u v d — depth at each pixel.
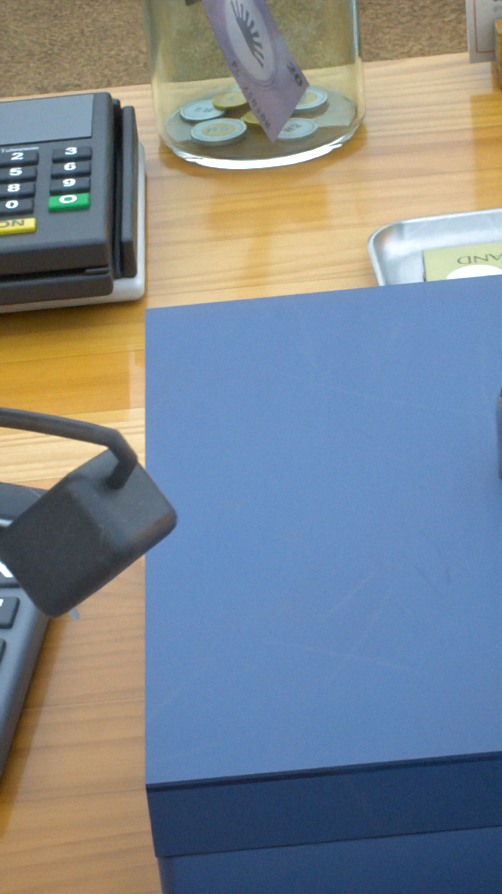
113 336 0.997
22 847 0.721
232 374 0.761
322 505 0.690
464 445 0.711
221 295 1.020
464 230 1.036
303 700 0.611
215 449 0.722
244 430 0.730
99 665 0.798
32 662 0.789
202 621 0.645
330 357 0.765
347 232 1.062
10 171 1.039
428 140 1.139
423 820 0.597
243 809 0.593
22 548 0.416
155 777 0.590
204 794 0.590
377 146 1.138
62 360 0.983
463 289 0.797
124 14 3.508
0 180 1.034
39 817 0.733
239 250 1.056
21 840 0.724
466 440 0.714
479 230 1.036
